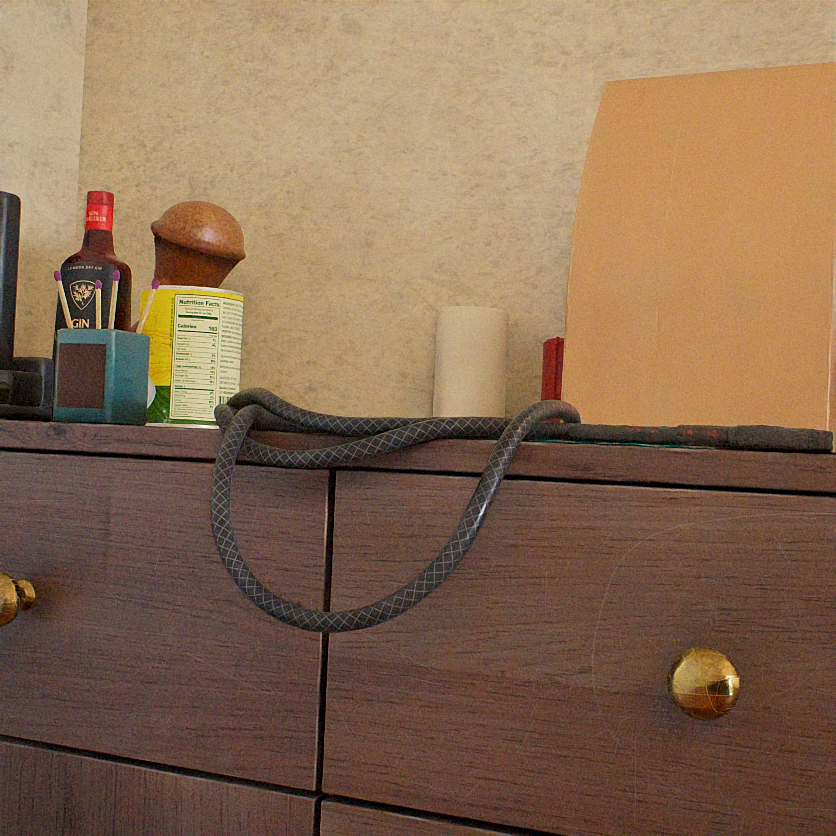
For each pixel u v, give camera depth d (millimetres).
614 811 635
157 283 862
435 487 683
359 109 1166
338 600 705
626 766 633
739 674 612
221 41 1233
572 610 648
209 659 739
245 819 725
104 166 1287
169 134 1255
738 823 609
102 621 773
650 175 892
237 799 728
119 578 768
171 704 749
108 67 1290
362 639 698
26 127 1231
